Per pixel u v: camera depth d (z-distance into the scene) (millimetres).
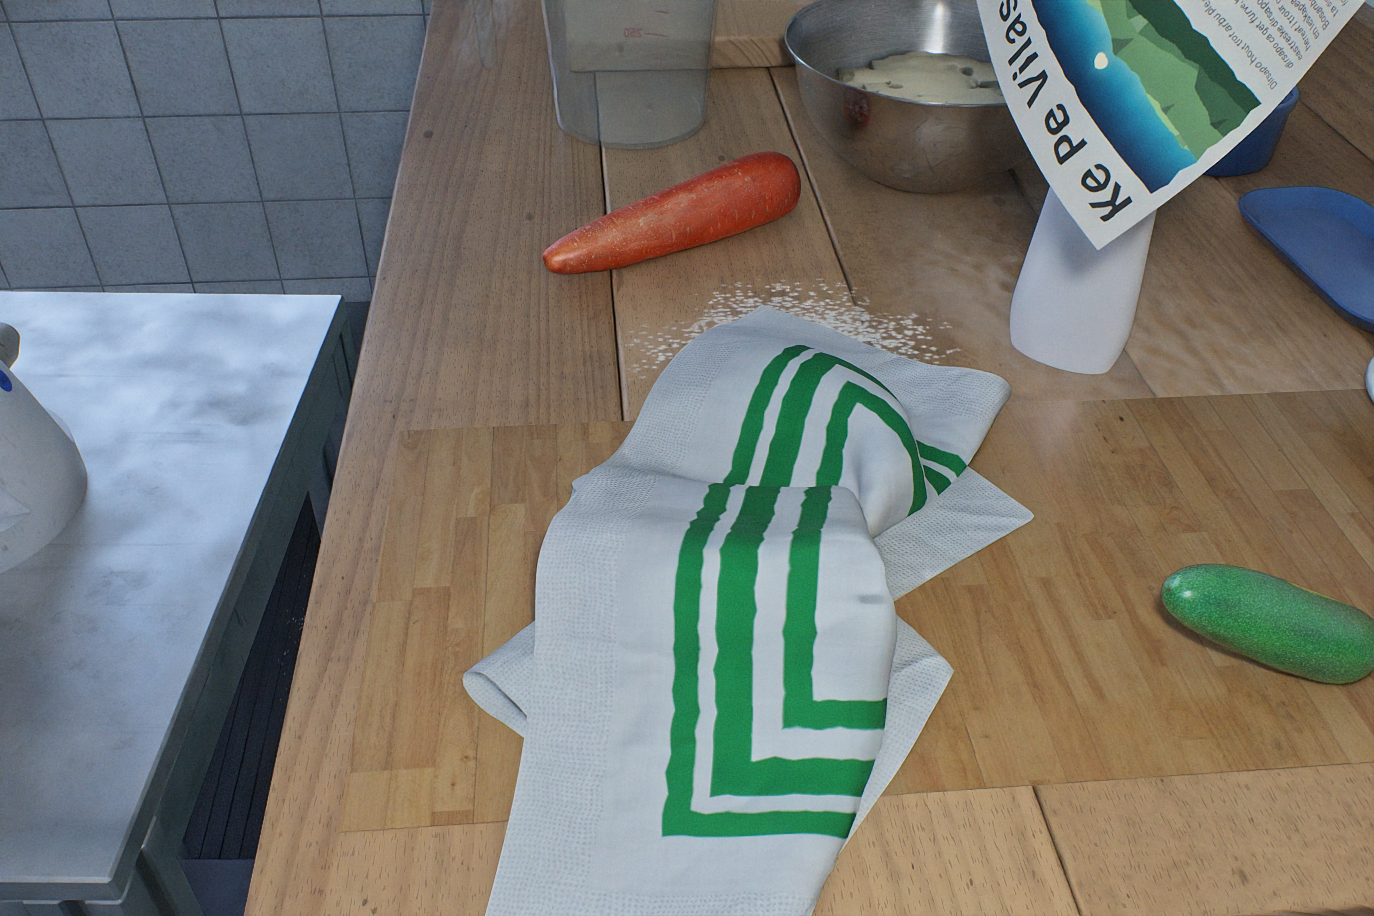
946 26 754
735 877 352
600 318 598
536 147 747
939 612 446
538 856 366
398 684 416
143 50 1750
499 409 540
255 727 1485
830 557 384
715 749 385
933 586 456
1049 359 568
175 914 506
